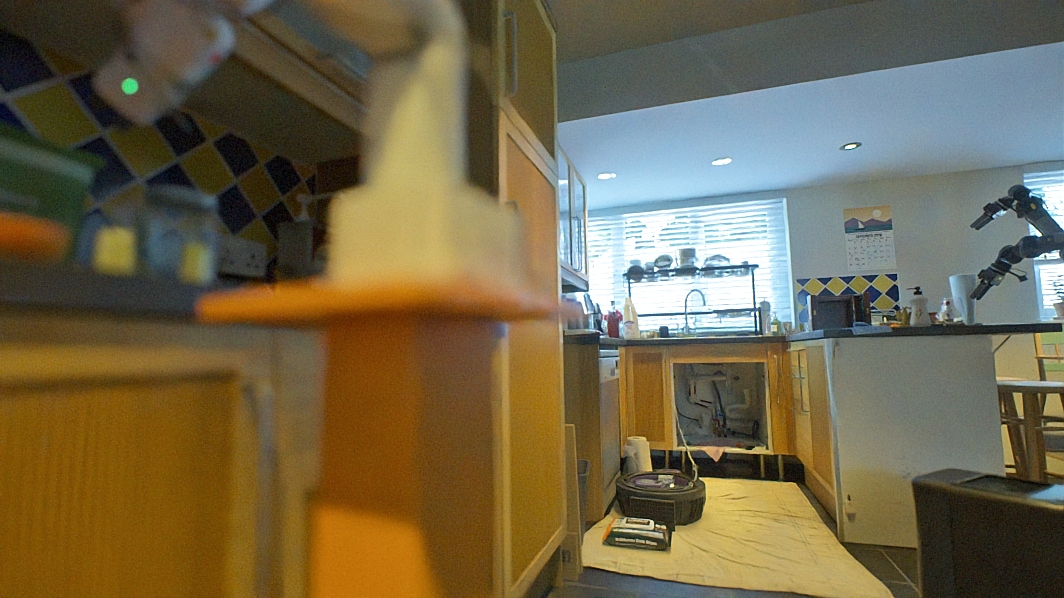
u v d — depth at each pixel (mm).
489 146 1303
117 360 418
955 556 1351
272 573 557
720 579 1729
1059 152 3011
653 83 2402
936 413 1986
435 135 382
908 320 2184
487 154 1303
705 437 3472
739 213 3789
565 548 1781
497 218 376
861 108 2428
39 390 369
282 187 1347
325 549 358
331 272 822
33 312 389
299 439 605
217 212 1157
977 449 1932
